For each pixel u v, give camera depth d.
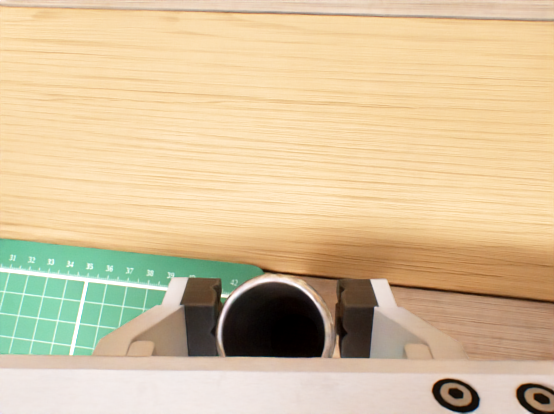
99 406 0.089
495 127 0.230
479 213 0.221
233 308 0.139
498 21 0.244
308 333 0.216
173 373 0.097
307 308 0.174
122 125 0.255
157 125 0.252
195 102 0.253
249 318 0.170
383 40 0.249
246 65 0.255
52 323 0.229
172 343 0.133
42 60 0.272
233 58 0.257
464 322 0.209
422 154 0.231
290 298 0.173
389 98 0.241
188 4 0.270
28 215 0.248
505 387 0.093
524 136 0.227
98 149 0.253
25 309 0.232
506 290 0.211
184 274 0.228
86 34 0.273
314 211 0.230
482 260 0.215
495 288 0.211
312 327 0.216
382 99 0.241
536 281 0.210
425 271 0.217
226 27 0.263
